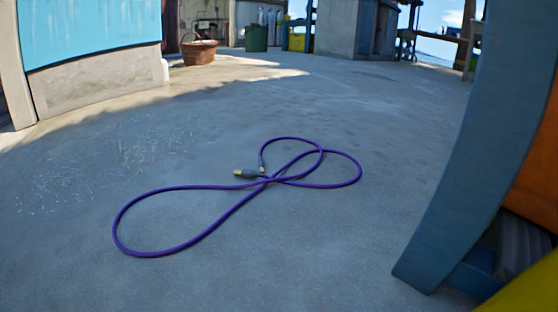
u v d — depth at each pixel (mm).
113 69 707
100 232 205
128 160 352
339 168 369
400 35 3126
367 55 2500
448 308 151
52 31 449
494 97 95
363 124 558
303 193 309
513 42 76
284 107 643
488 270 126
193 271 188
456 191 128
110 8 585
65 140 406
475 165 115
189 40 4957
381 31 2611
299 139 455
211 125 506
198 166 353
